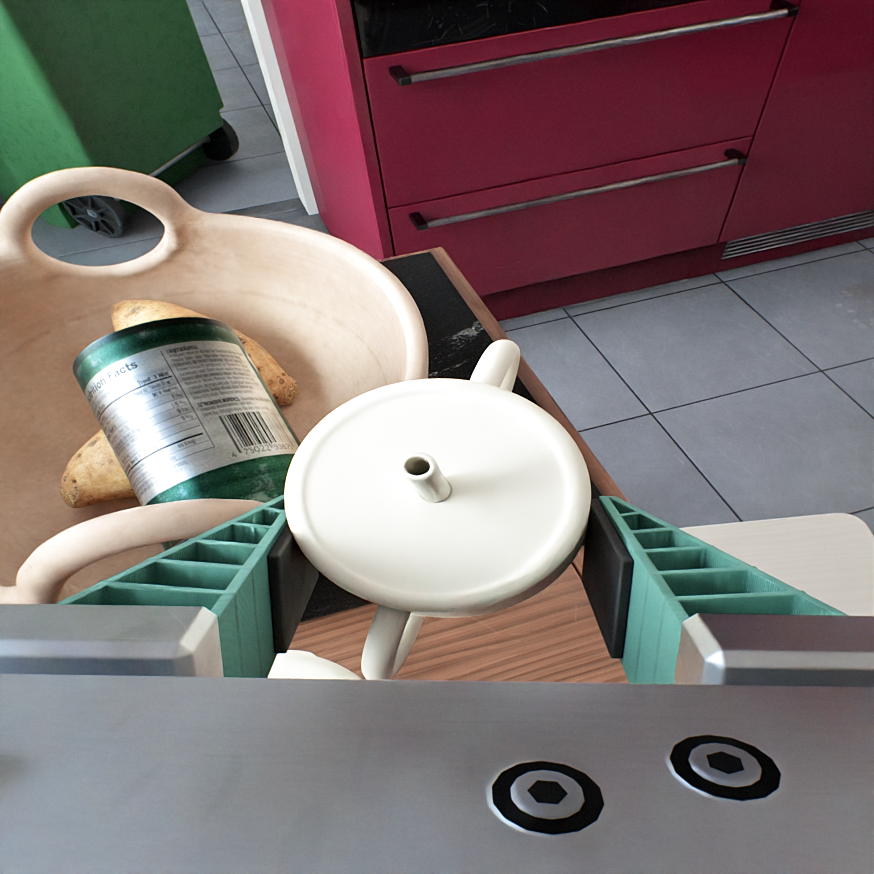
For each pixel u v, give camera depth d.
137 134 1.706
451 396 0.136
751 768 0.063
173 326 0.323
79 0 1.458
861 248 1.671
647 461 1.316
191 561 0.116
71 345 0.444
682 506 1.251
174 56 1.706
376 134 1.054
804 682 0.084
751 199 1.389
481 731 0.068
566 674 0.342
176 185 1.997
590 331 1.542
